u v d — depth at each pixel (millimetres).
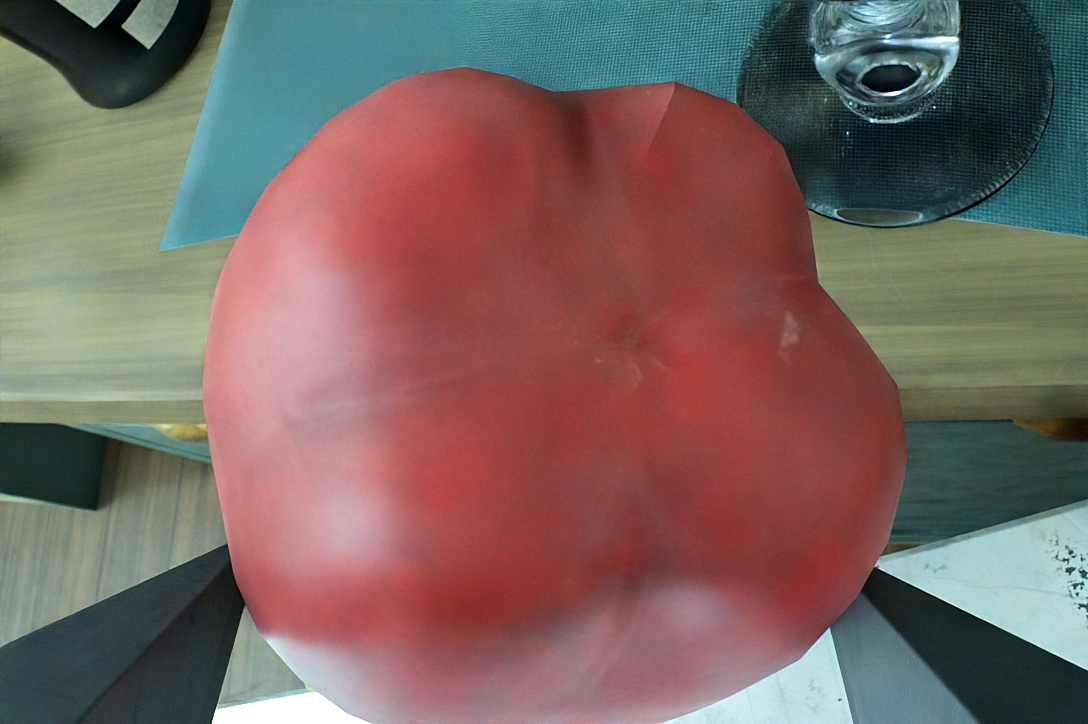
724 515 82
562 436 81
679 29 237
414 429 81
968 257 196
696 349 86
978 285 194
